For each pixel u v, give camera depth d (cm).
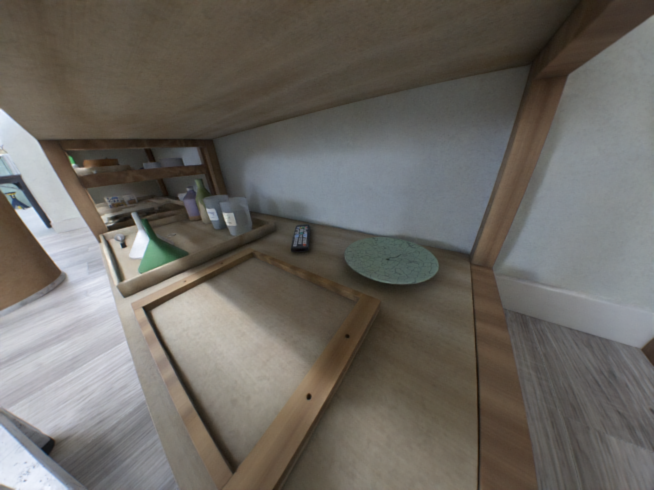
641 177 24.2
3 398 28.5
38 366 34.4
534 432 22.2
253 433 15.5
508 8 15.1
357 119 46.8
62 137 50.2
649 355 27.3
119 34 15.4
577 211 30.0
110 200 130.3
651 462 17.1
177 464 14.2
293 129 59.9
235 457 14.1
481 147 34.8
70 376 32.7
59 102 27.4
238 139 79.1
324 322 26.2
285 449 13.5
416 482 12.7
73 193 57.1
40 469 12.9
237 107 41.5
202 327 26.6
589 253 30.8
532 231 34.8
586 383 26.3
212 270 38.6
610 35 13.2
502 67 27.2
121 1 12.2
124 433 25.0
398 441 14.9
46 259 62.1
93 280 64.4
